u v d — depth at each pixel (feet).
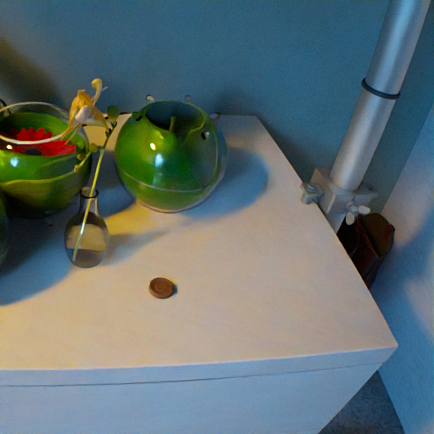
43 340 1.551
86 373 1.484
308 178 3.097
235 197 2.051
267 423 1.799
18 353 1.518
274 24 2.368
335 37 2.379
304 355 1.435
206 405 1.660
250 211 1.977
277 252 1.787
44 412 1.687
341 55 2.452
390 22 1.396
